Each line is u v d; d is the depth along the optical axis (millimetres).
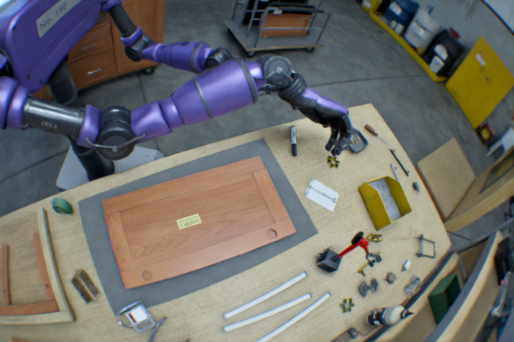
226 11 3047
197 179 829
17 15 259
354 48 3270
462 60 3389
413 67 3632
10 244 516
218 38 2666
